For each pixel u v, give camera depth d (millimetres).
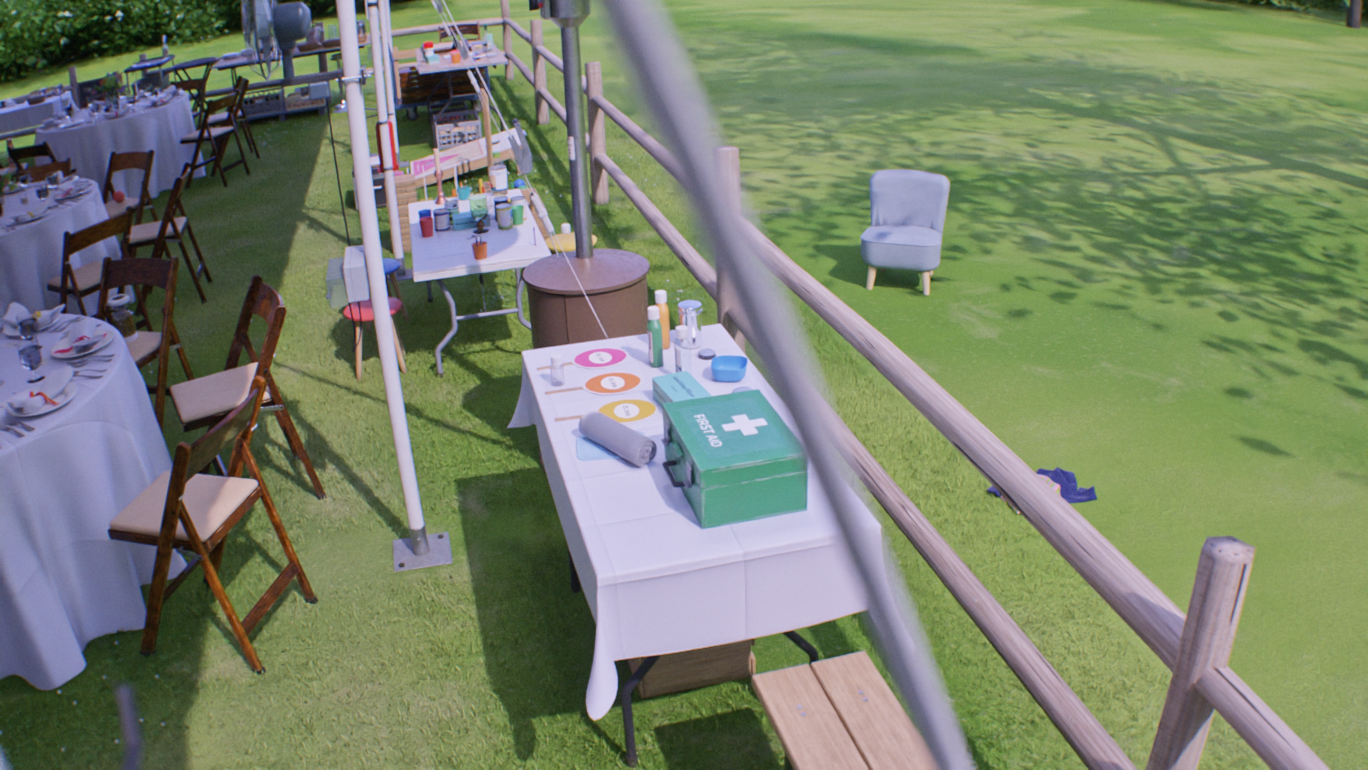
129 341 4331
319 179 8798
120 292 5554
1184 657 1820
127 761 393
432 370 5069
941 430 2763
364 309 4980
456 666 3114
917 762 2085
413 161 8711
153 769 2656
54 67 23124
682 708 2929
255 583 3477
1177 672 1841
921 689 262
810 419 222
